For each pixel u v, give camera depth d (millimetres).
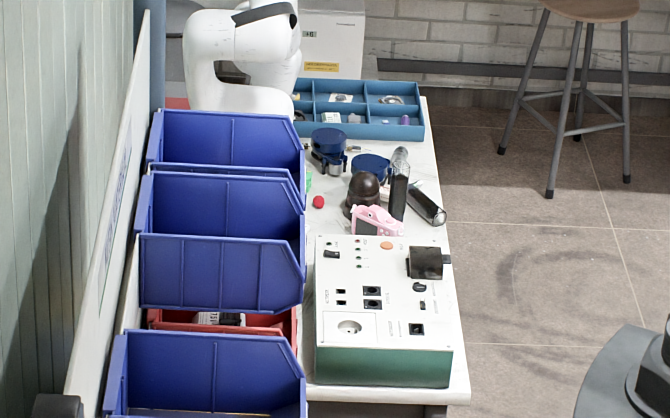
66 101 1911
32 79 1617
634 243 4426
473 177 4705
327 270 2510
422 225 2799
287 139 2038
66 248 1975
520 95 4715
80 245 2126
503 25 4979
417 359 2348
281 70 2652
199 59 2451
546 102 5108
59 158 1870
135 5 1958
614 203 4619
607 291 4200
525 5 4943
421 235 2769
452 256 4310
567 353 3939
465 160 4795
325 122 3045
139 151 1900
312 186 2898
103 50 2312
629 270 4299
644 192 4688
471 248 4352
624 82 4572
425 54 5027
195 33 2421
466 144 4887
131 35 2775
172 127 2027
